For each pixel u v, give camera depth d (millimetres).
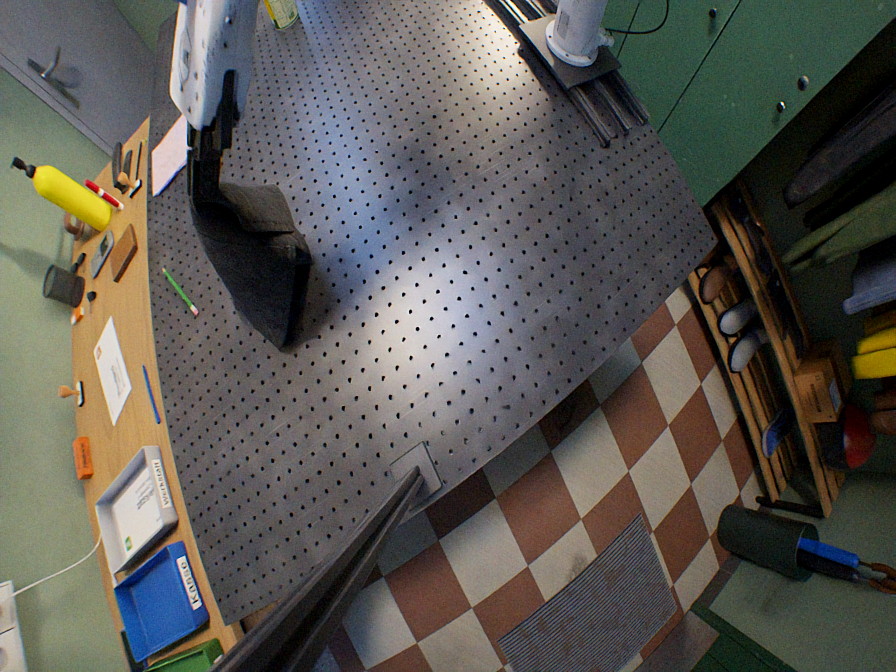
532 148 525
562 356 455
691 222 507
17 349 339
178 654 358
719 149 780
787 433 1154
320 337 465
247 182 511
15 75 376
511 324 463
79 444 418
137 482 434
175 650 375
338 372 446
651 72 901
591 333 462
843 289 734
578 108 543
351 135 528
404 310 465
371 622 1130
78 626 296
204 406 428
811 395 814
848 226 442
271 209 331
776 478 1120
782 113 531
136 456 414
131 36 980
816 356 829
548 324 464
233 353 447
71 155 578
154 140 548
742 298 1298
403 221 493
